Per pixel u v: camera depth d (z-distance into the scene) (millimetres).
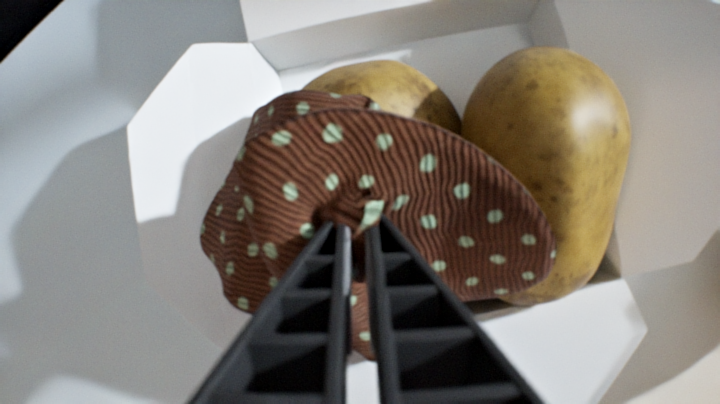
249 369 79
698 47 157
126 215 244
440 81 230
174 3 252
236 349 75
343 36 218
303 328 95
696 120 160
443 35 232
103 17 258
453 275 151
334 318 84
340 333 80
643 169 175
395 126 125
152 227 179
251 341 78
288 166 126
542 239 135
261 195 128
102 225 246
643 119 174
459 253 145
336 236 120
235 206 165
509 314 182
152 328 237
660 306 208
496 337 177
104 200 247
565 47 195
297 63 236
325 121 125
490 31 230
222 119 197
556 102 137
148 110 183
